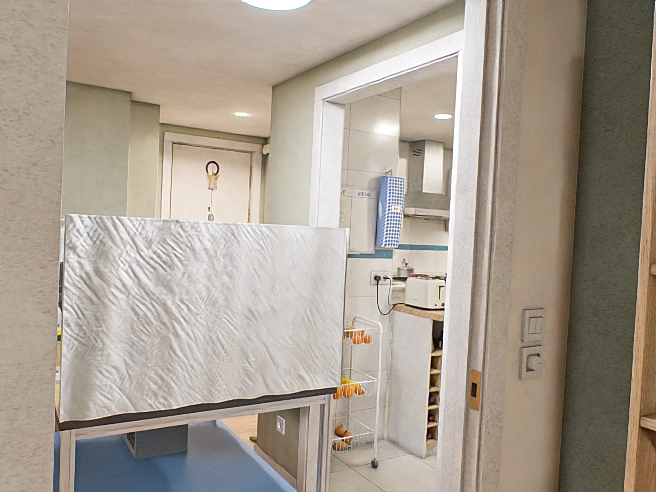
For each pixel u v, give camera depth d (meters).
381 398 3.602
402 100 4.021
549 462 1.501
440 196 5.696
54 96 0.736
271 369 2.039
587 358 1.463
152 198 3.836
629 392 1.363
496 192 1.319
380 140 3.491
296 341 2.071
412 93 3.808
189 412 1.891
